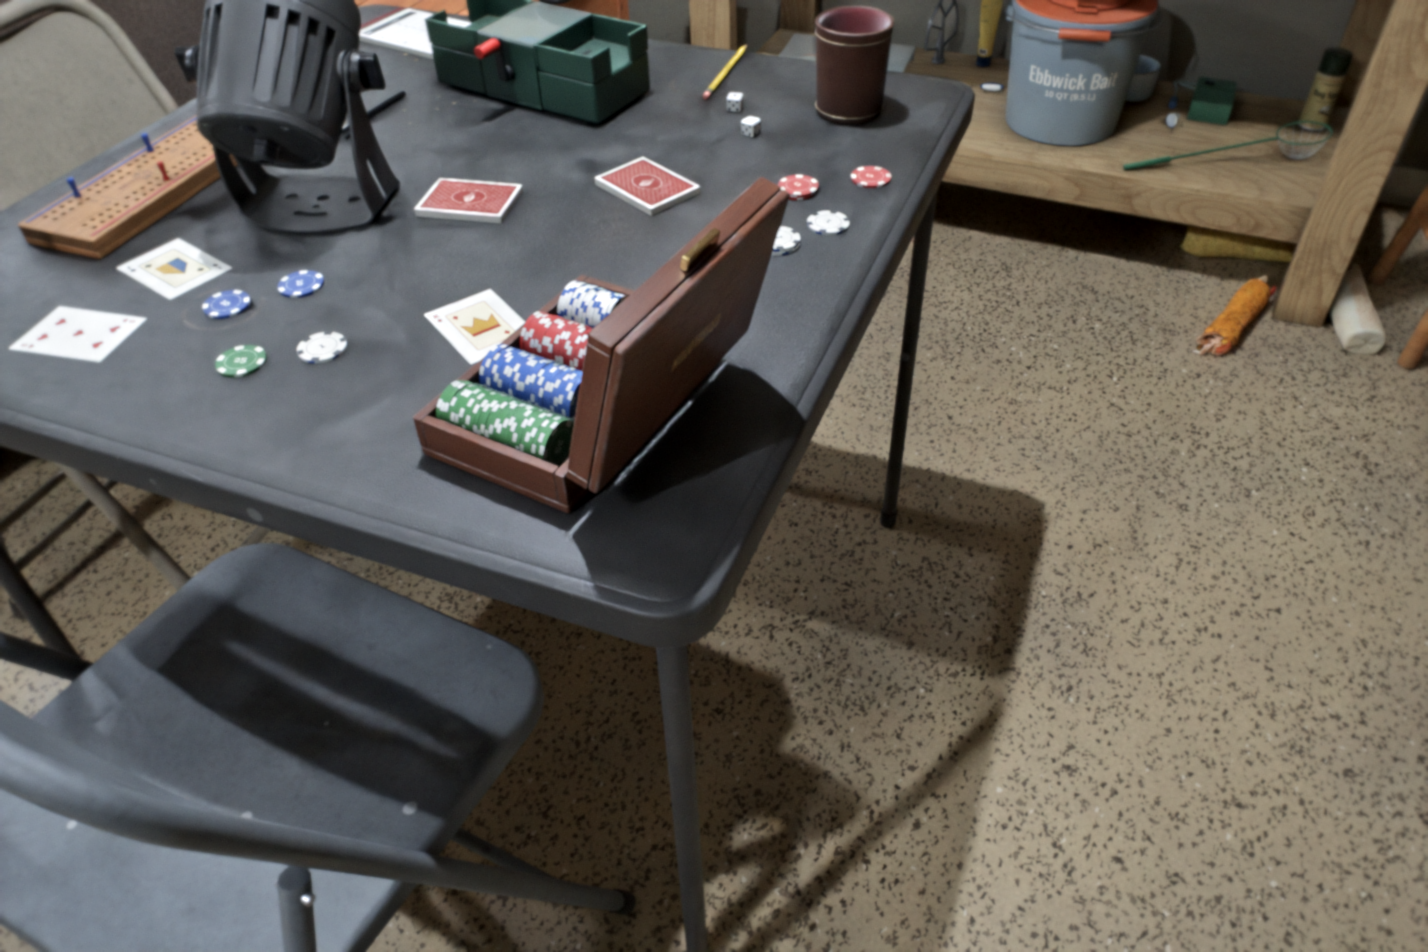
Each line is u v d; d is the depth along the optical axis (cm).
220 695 94.8
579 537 71.8
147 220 103.3
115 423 81.9
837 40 109.8
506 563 70.7
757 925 124.2
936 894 126.3
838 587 161.4
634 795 136.8
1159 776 136.9
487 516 73.5
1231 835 130.7
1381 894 124.9
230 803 87.0
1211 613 155.9
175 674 96.6
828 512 173.1
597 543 71.4
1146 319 209.7
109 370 86.9
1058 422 187.8
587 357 62.1
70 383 85.8
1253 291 206.5
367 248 99.8
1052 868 128.3
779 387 83.0
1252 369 197.3
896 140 113.0
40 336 90.6
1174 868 127.9
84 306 93.9
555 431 73.2
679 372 72.2
